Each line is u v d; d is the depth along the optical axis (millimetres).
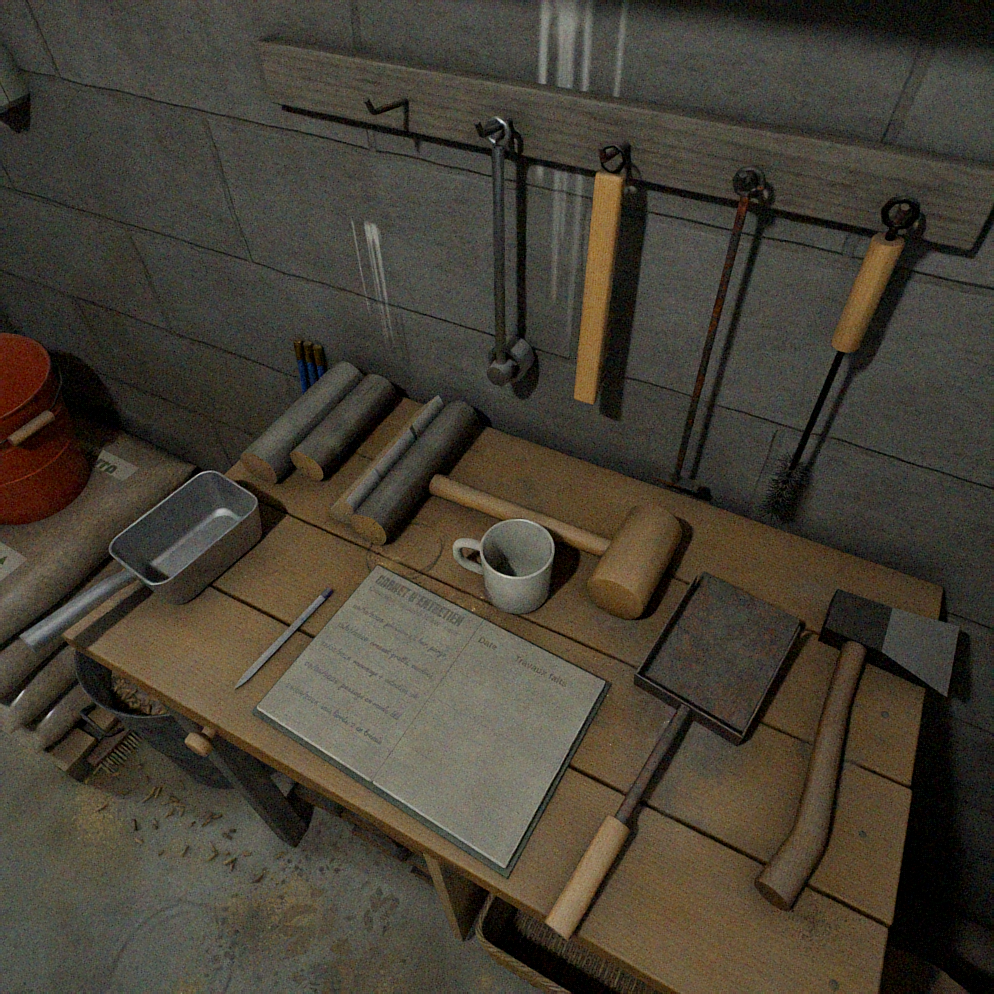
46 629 708
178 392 1385
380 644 758
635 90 611
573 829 645
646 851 632
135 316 1264
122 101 912
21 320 1495
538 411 943
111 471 1462
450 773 669
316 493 916
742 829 642
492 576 748
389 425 995
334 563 842
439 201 787
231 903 1379
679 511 884
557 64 627
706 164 605
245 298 1076
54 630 713
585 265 755
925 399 679
